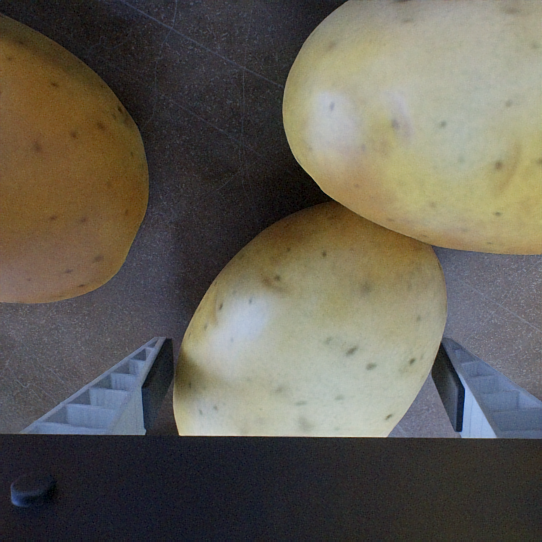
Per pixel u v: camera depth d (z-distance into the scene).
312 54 0.138
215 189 0.198
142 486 0.099
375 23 0.131
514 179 0.123
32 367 0.243
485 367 0.177
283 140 0.189
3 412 0.257
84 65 0.157
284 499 0.096
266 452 0.108
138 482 0.100
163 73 0.178
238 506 0.094
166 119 0.185
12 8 0.168
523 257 0.211
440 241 0.142
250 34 0.171
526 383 0.244
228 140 0.189
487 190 0.125
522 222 0.129
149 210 0.203
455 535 0.088
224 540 0.088
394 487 0.098
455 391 0.169
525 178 0.122
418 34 0.125
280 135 0.188
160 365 0.184
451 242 0.140
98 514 0.093
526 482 0.099
